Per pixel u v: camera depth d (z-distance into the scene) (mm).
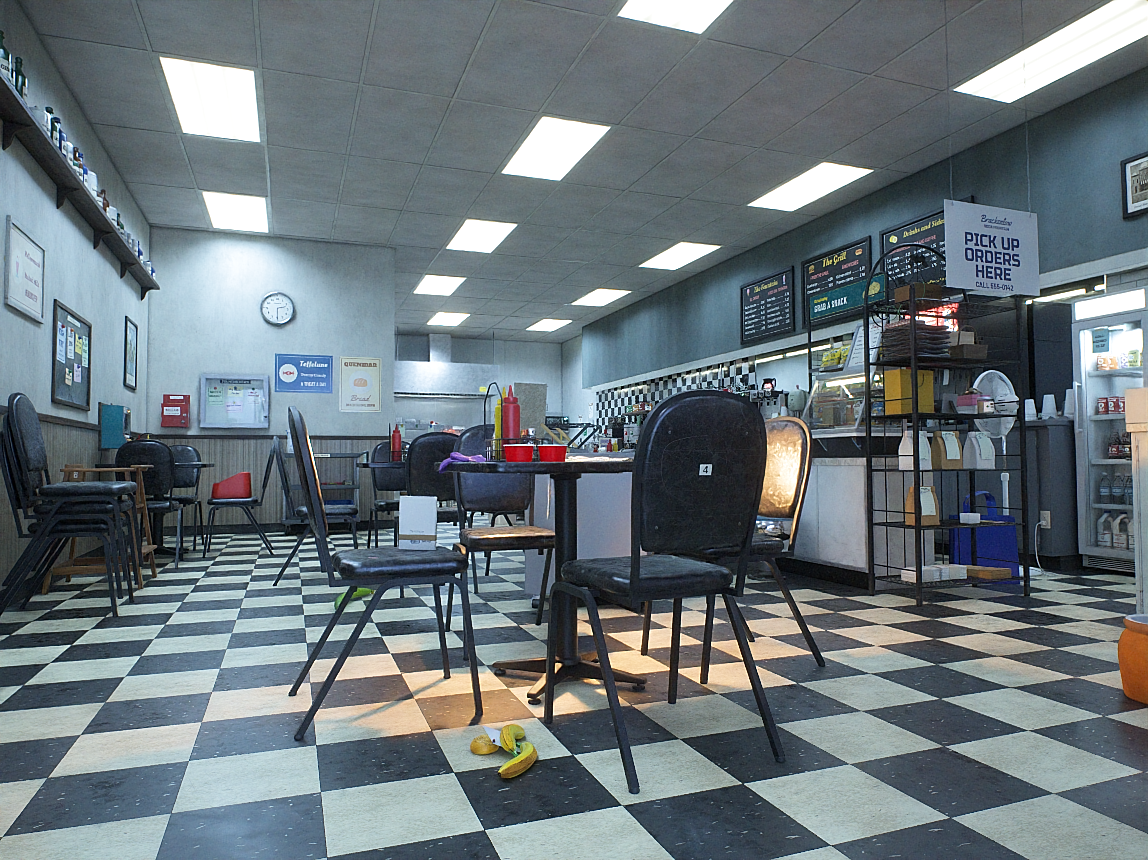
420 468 4244
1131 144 4789
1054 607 3763
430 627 3419
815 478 4757
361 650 3004
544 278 10199
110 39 4349
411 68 4720
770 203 7260
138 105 5165
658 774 1798
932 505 4004
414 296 11248
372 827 1541
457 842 1479
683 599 4075
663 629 3352
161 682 2568
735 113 5362
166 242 7854
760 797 1669
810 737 2030
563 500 2561
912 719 2162
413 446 4218
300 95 5055
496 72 4776
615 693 1800
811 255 7782
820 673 2640
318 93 5030
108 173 6014
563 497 2562
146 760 1890
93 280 5603
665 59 4634
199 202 7114
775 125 5557
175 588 4506
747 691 2442
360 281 8528
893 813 1586
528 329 14137
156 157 6051
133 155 6005
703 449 1810
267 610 3826
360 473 8445
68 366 4965
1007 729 2071
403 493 11522
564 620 2545
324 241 8408
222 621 3561
